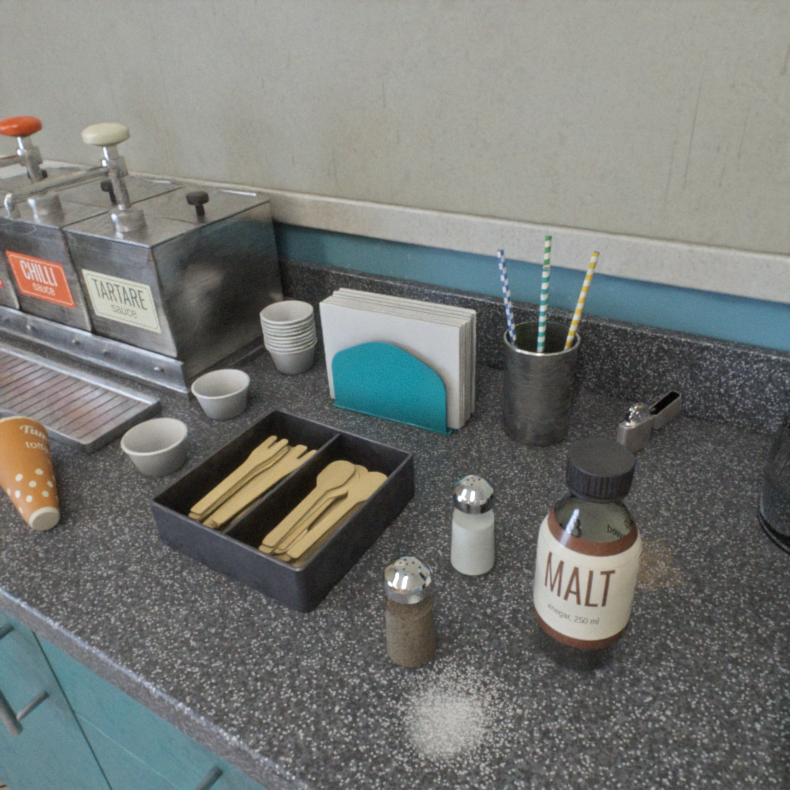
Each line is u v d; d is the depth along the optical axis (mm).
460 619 520
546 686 468
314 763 430
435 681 476
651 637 498
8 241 884
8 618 677
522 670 480
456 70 714
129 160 1053
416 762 427
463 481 525
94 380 850
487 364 847
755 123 596
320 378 846
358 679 480
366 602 539
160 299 770
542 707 455
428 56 723
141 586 564
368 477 621
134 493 670
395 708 459
